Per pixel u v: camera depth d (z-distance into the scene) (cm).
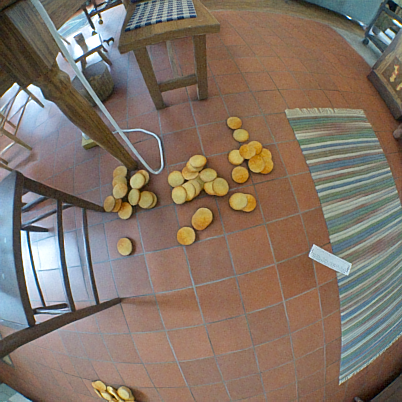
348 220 67.7
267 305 61.8
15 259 21.4
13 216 23.1
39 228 60.7
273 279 63.9
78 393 46.3
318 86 84.3
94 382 49.7
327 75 87.4
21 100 91.1
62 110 29.0
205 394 52.3
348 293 61.0
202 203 69.8
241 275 64.3
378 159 74.4
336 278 63.2
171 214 69.0
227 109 78.8
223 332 59.7
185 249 66.3
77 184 71.7
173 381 54.0
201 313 61.4
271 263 65.1
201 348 58.1
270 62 87.5
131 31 34.3
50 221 68.1
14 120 85.6
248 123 77.2
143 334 59.0
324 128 77.1
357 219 67.7
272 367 55.4
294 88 82.9
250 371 55.3
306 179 71.9
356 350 53.6
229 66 85.8
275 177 72.0
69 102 28.2
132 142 75.5
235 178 70.7
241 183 71.4
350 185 71.0
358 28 126.9
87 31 110.5
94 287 49.3
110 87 79.2
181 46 91.1
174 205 69.7
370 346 53.0
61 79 22.6
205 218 66.4
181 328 60.0
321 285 62.8
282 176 72.1
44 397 38.6
